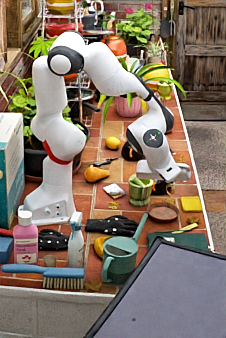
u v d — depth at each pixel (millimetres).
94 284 1572
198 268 985
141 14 4067
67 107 2600
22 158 2128
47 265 1687
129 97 2621
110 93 1726
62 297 1553
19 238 1634
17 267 1579
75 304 1565
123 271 1540
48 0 2620
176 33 4515
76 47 1706
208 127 4095
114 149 2495
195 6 4433
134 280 970
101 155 2443
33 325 1624
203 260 1007
